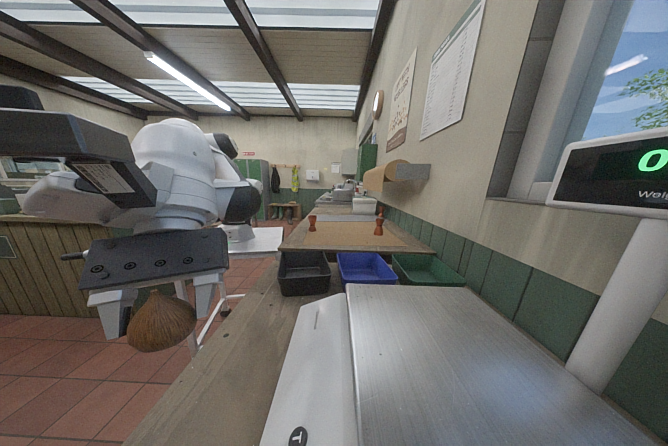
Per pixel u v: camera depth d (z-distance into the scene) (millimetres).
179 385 255
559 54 371
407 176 776
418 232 854
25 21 1905
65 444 663
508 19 433
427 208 779
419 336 242
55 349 1028
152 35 1964
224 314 1293
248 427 213
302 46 2029
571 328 295
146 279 163
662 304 215
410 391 177
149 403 789
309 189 4600
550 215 331
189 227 194
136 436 203
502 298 418
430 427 151
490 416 159
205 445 197
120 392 828
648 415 221
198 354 300
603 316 187
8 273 1172
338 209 1747
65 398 801
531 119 420
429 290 348
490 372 197
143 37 1892
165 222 182
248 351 307
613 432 151
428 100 798
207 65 2449
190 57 2300
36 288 1197
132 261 166
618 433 150
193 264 176
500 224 431
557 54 375
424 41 878
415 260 589
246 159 4021
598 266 268
